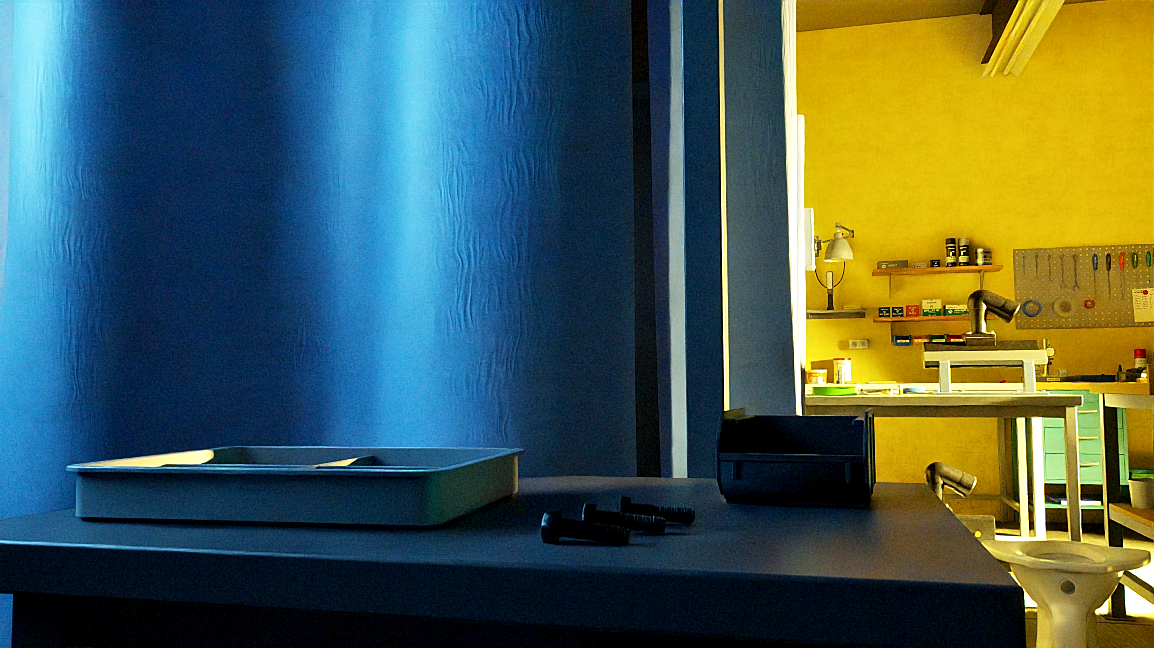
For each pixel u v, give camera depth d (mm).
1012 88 6266
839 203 6515
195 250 1132
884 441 6348
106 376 1084
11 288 1148
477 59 985
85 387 1081
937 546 484
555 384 959
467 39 990
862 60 6530
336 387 1132
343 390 1127
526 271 962
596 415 972
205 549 492
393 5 1088
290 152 1167
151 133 1117
